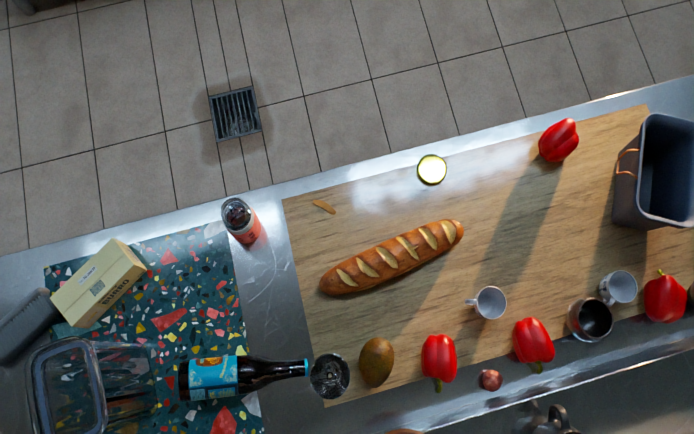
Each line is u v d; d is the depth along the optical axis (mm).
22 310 999
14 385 1001
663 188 1057
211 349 1018
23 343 1000
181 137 2063
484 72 2143
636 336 1035
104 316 1030
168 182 2019
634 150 990
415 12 2204
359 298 1046
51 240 1961
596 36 2187
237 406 994
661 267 1067
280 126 2078
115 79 2118
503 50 2170
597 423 882
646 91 1160
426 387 1008
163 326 1027
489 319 987
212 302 1039
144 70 2129
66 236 1965
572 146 1060
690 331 1038
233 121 2277
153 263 1056
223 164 2038
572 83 2135
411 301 1046
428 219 1085
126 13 2189
